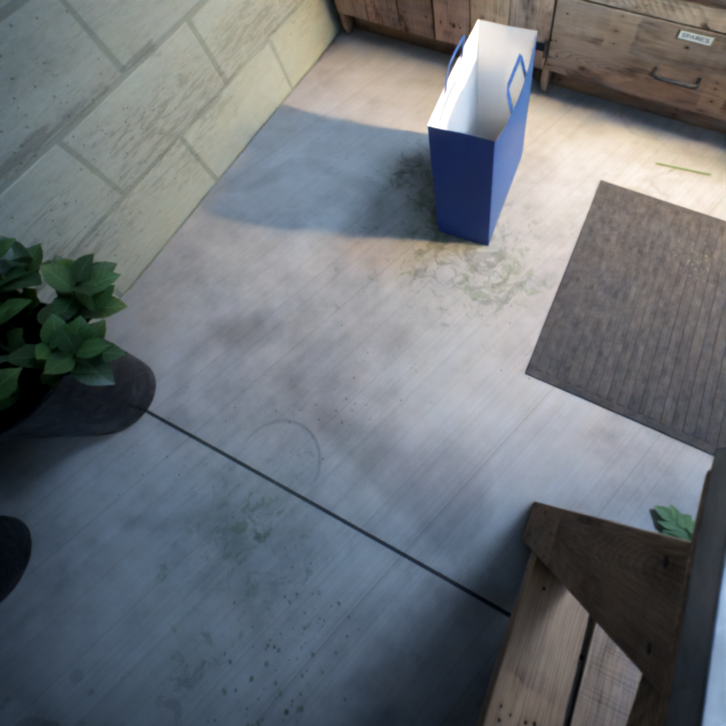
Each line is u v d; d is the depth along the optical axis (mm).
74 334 695
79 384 863
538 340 1120
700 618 171
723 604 164
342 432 1047
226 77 1269
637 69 1254
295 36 1454
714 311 1132
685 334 1109
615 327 1126
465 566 924
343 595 911
